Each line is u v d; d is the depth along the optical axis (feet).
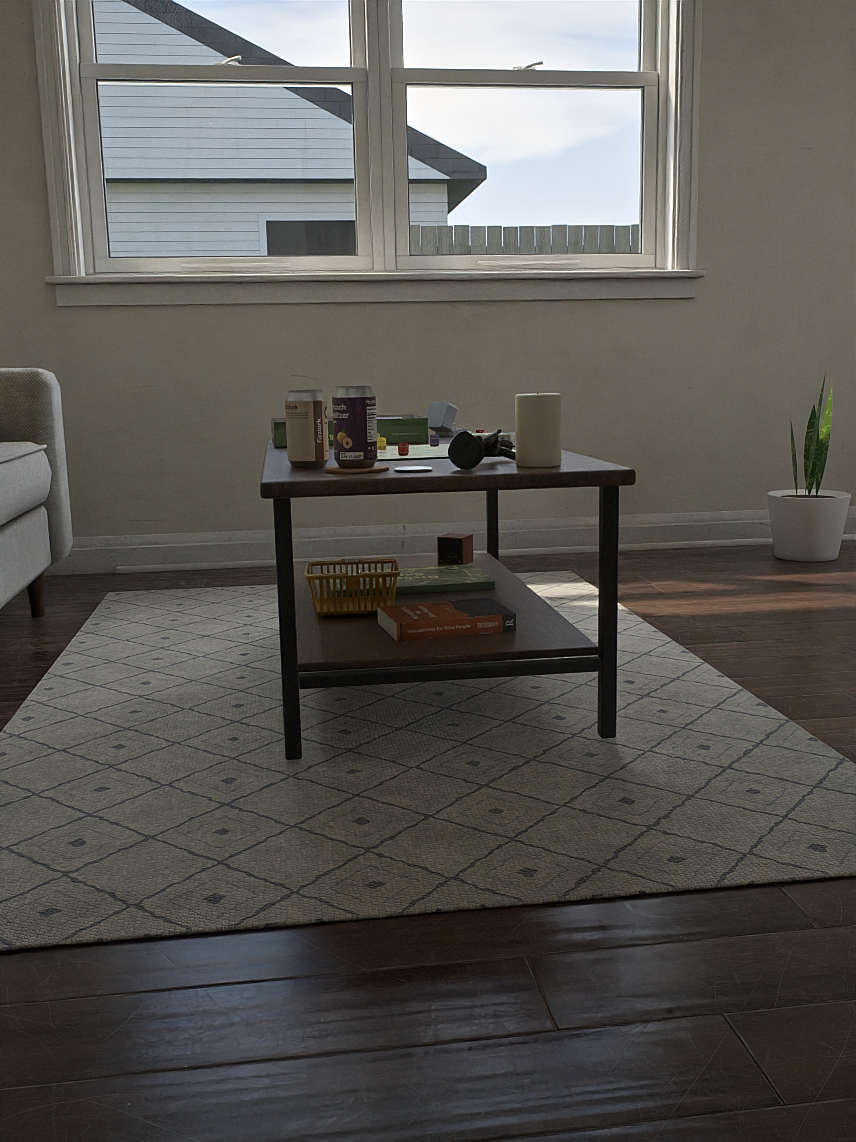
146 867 4.240
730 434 11.391
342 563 6.632
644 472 11.337
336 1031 3.190
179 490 10.714
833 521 10.368
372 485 5.038
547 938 3.684
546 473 5.147
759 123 10.846
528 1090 2.911
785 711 6.021
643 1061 3.022
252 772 5.225
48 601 9.408
